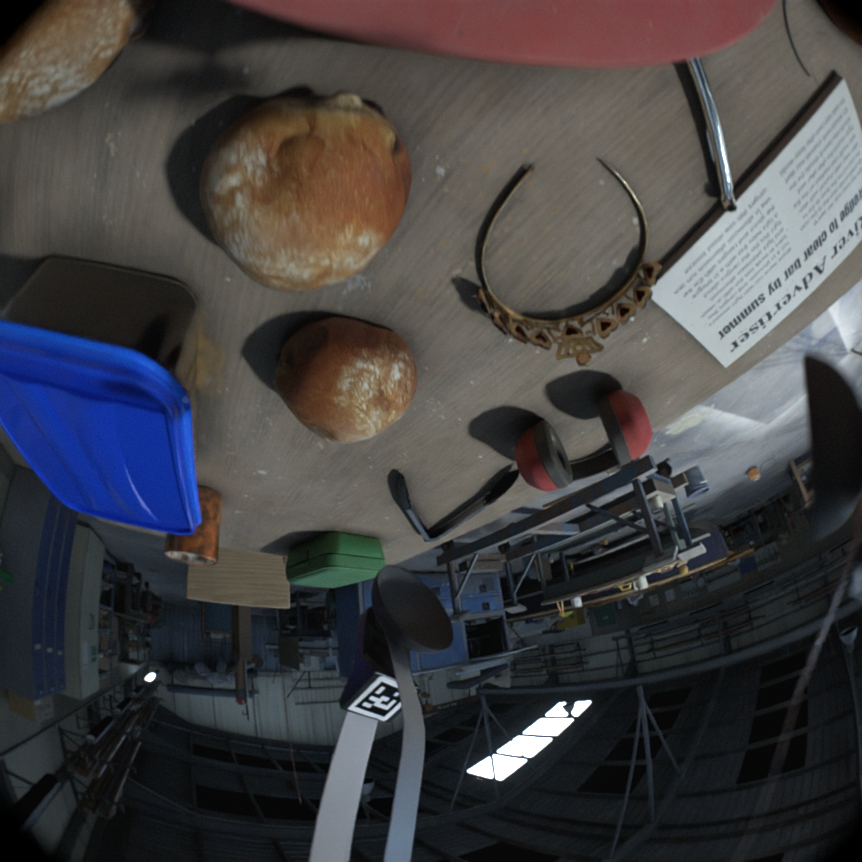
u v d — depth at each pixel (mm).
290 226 114
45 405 120
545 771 6398
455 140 142
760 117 100
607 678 11451
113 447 166
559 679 13208
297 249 125
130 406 142
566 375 319
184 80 81
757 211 157
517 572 6593
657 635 10136
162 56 63
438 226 186
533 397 342
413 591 143
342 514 548
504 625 5305
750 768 2732
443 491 513
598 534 3624
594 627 12654
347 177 110
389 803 5746
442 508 575
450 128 136
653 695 8440
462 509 592
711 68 84
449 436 385
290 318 226
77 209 108
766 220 162
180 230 151
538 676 13977
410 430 365
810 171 112
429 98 121
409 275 213
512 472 475
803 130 87
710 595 9295
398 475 450
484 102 125
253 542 648
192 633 9581
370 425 241
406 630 127
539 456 336
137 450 175
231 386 271
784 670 5000
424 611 139
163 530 297
